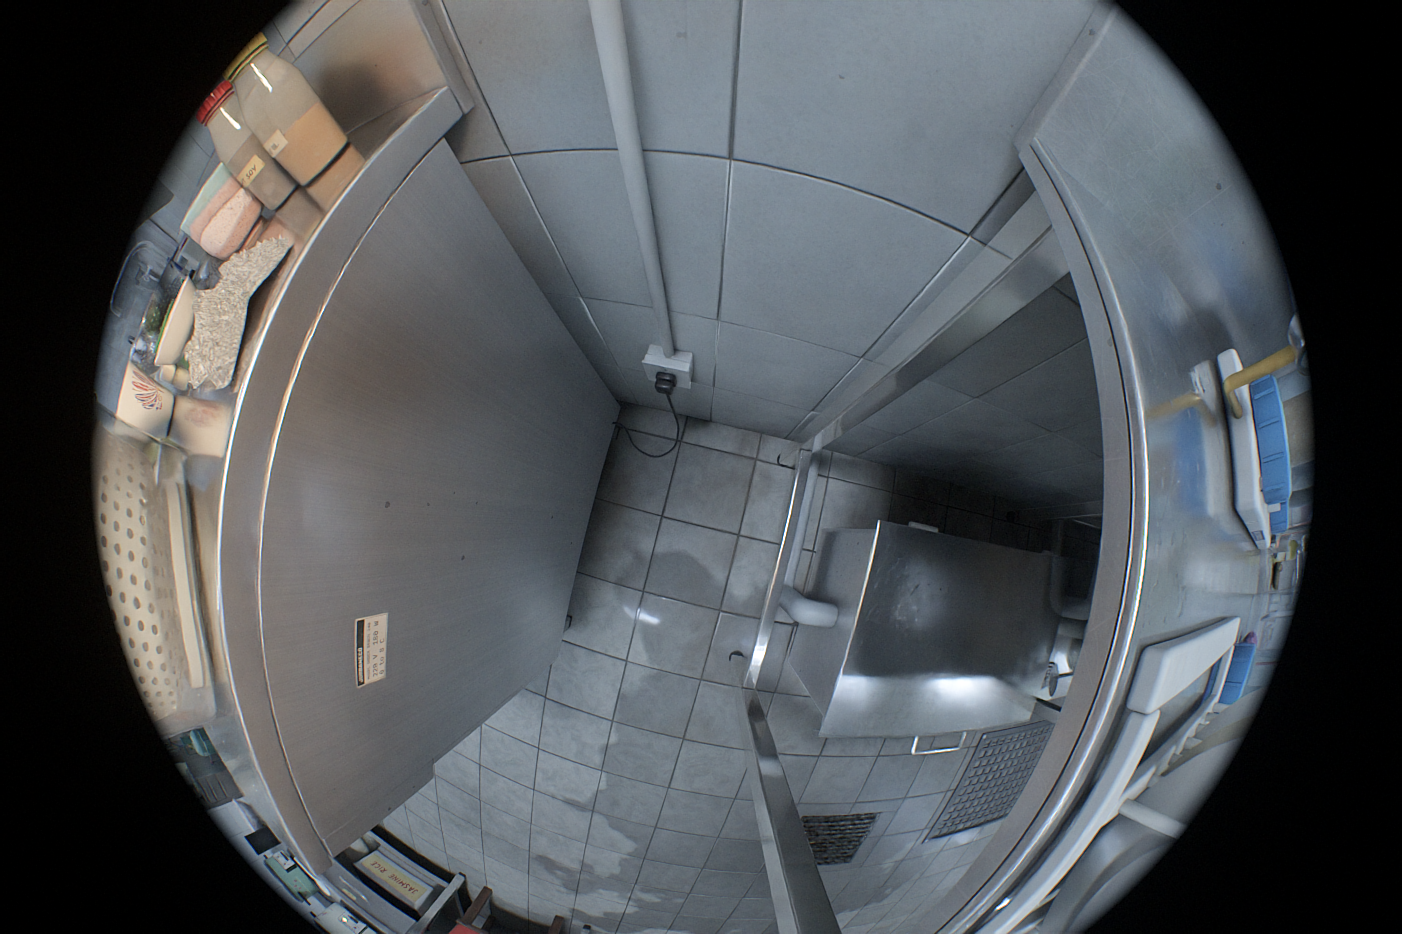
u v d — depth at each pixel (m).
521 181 0.259
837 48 0.108
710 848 0.703
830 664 0.573
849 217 0.241
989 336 0.310
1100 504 0.529
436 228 0.194
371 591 0.203
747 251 0.319
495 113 0.176
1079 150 0.076
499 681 0.443
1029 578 0.516
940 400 0.490
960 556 0.529
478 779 0.736
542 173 0.249
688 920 0.595
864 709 0.482
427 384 0.244
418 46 0.080
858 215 0.236
